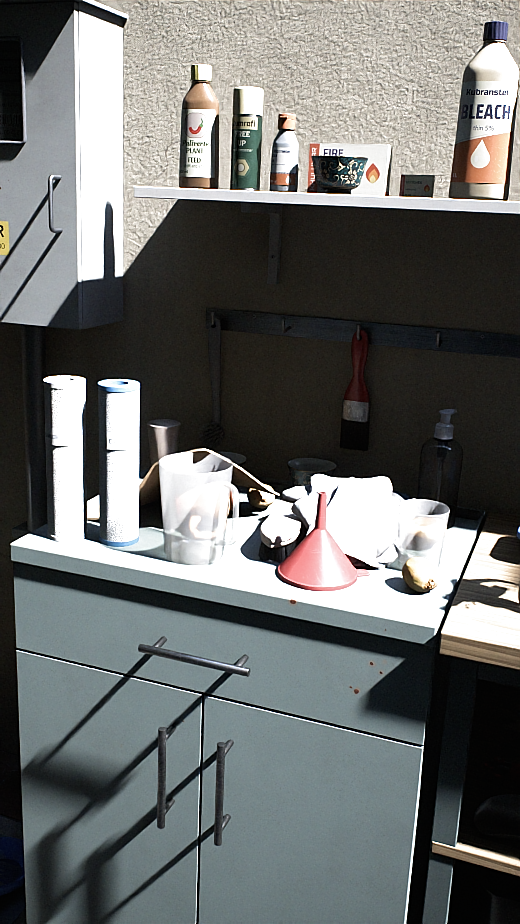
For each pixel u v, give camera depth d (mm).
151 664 1332
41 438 1856
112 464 1334
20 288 1660
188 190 1460
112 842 1447
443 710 1382
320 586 1242
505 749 1473
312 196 1392
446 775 1220
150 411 1815
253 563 1329
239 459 1679
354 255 1592
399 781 1232
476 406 1582
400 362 1610
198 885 1413
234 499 1608
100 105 1603
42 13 1512
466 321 1552
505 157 1366
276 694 1268
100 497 1364
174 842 1401
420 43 1468
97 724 1397
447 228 1525
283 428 1722
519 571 1342
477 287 1531
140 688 1350
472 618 1181
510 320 1526
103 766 1414
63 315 1642
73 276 1615
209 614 1274
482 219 1502
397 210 1547
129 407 1317
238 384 1732
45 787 1469
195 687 1314
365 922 1311
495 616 1190
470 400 1583
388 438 1653
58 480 1351
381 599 1226
